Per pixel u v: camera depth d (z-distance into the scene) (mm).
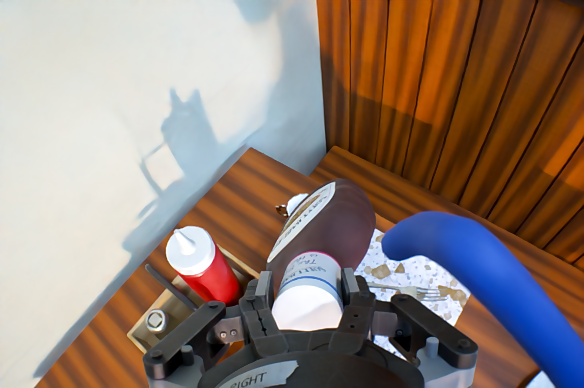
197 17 606
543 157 746
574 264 892
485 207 992
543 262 904
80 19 442
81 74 485
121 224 688
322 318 206
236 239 739
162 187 738
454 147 915
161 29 560
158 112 641
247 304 187
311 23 885
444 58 748
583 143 651
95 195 606
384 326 180
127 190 664
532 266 904
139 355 631
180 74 640
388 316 179
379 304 187
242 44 730
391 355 137
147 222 747
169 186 754
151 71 586
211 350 180
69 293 645
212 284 541
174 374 142
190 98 688
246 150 865
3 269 503
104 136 569
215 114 767
